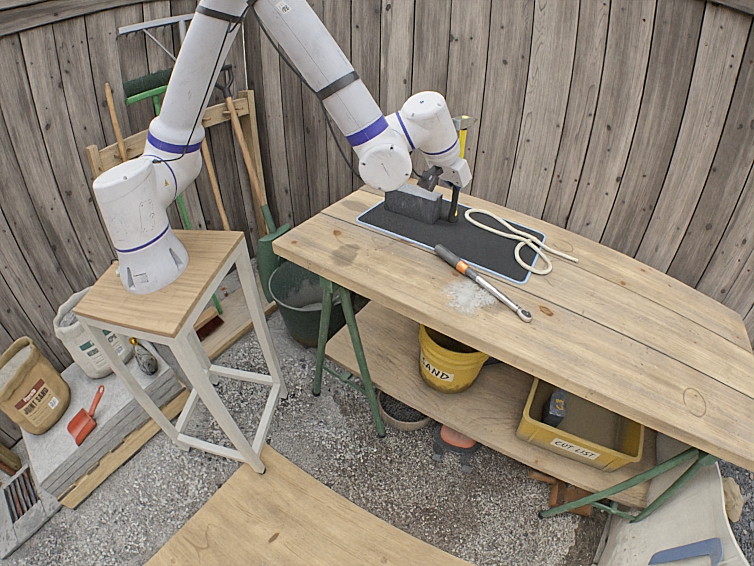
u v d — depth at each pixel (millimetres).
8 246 819
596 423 992
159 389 1199
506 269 844
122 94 1040
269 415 1222
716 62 471
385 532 1001
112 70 941
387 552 940
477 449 1243
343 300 942
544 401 1086
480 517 1031
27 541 652
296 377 1535
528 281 815
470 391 1142
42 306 1034
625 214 919
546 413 994
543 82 860
